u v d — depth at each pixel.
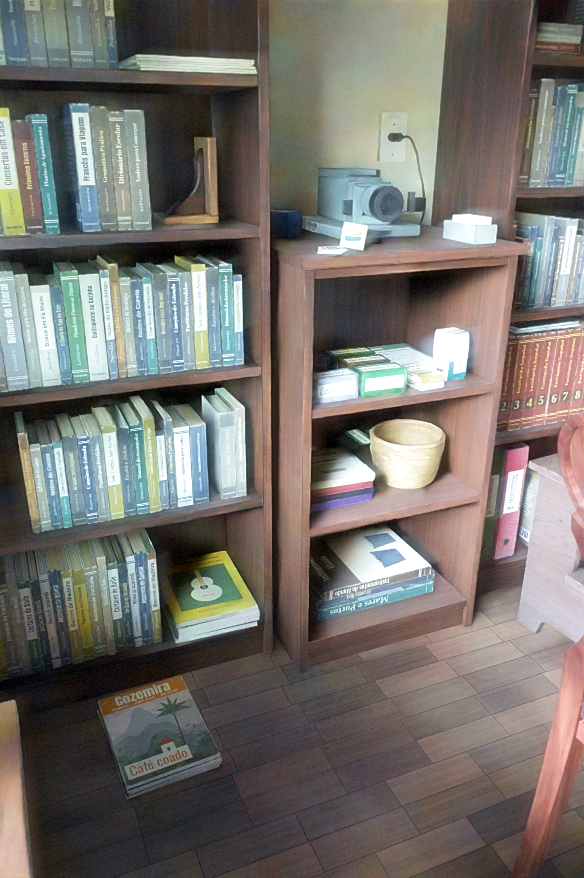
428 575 2.016
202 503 1.701
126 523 1.613
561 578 1.871
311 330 1.496
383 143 1.854
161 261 1.734
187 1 1.552
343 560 2.019
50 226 1.355
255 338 1.605
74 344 1.454
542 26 1.653
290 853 1.382
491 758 1.595
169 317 1.506
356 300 1.976
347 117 1.805
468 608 1.998
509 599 2.145
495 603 2.126
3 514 1.649
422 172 1.939
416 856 1.377
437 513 2.069
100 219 1.389
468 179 1.807
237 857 1.374
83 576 1.655
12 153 1.288
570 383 2.024
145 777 1.503
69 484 1.564
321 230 1.639
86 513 1.600
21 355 1.421
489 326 1.726
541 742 1.638
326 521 1.724
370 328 2.026
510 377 1.927
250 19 1.363
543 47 1.669
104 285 1.431
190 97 1.625
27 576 1.624
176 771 1.526
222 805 1.481
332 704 1.746
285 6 1.655
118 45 1.533
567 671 1.125
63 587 1.641
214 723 1.688
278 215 1.680
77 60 1.272
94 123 1.324
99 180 1.362
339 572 1.963
